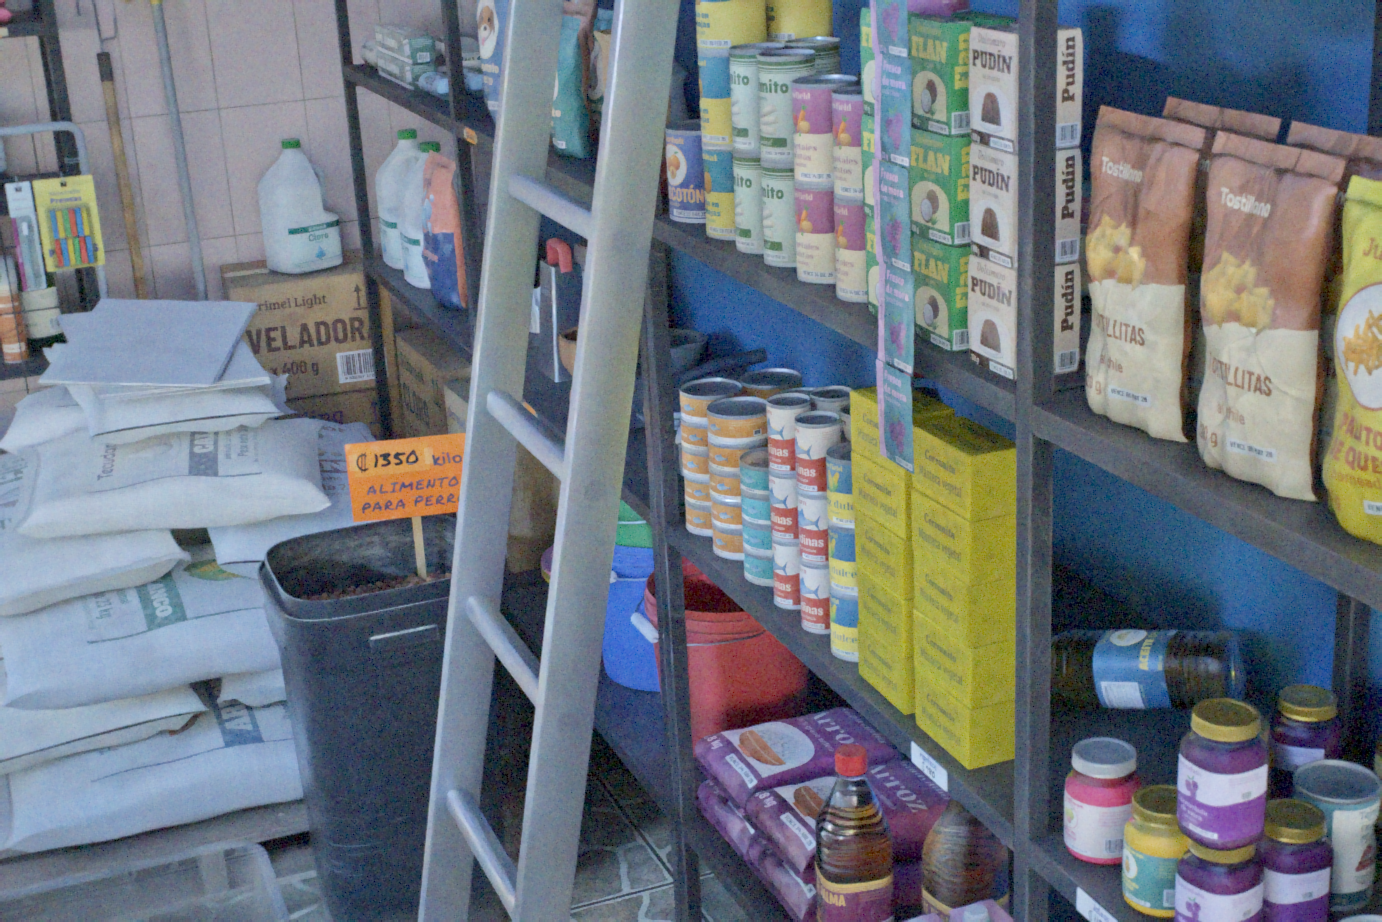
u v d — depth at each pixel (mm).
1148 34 2129
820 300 2064
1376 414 1299
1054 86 1601
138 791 3389
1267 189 1402
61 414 3678
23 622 3410
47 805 3354
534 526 3773
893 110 1782
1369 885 1690
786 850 2528
